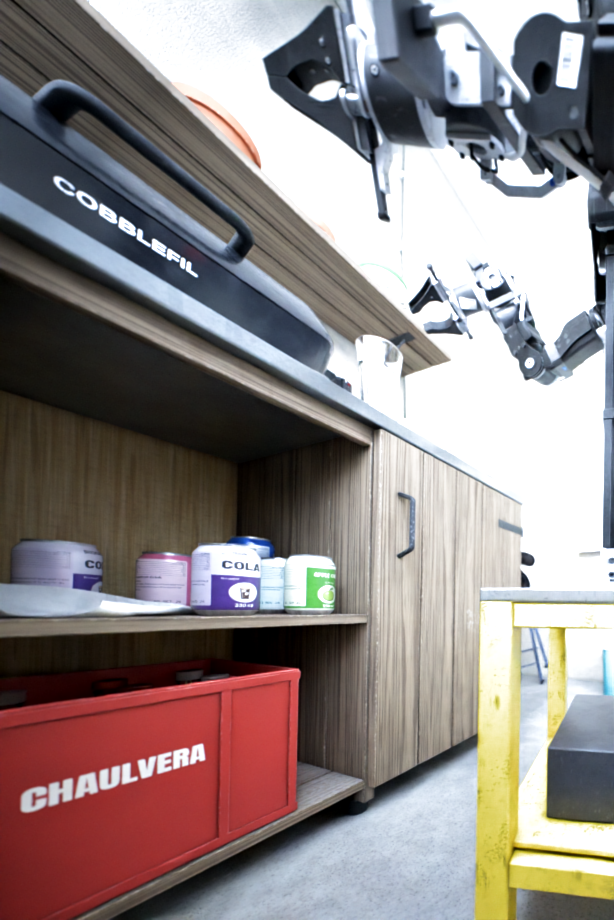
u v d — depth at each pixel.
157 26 0.634
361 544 0.593
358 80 0.304
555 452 1.778
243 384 0.428
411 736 0.650
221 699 0.414
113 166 0.358
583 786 0.385
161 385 0.479
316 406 0.505
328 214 0.918
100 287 0.327
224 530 0.722
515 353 0.734
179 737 0.384
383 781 0.595
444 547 0.723
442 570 0.719
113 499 0.588
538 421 1.818
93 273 0.317
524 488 1.753
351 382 0.981
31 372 0.455
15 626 0.289
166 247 0.391
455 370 1.373
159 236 0.385
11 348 0.412
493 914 0.337
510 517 0.957
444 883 0.447
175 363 0.435
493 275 0.720
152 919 0.391
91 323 0.374
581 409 1.726
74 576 0.436
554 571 1.772
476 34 0.250
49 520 0.531
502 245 1.564
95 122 0.534
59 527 0.540
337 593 0.615
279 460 0.685
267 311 0.479
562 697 0.664
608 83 0.271
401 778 0.717
